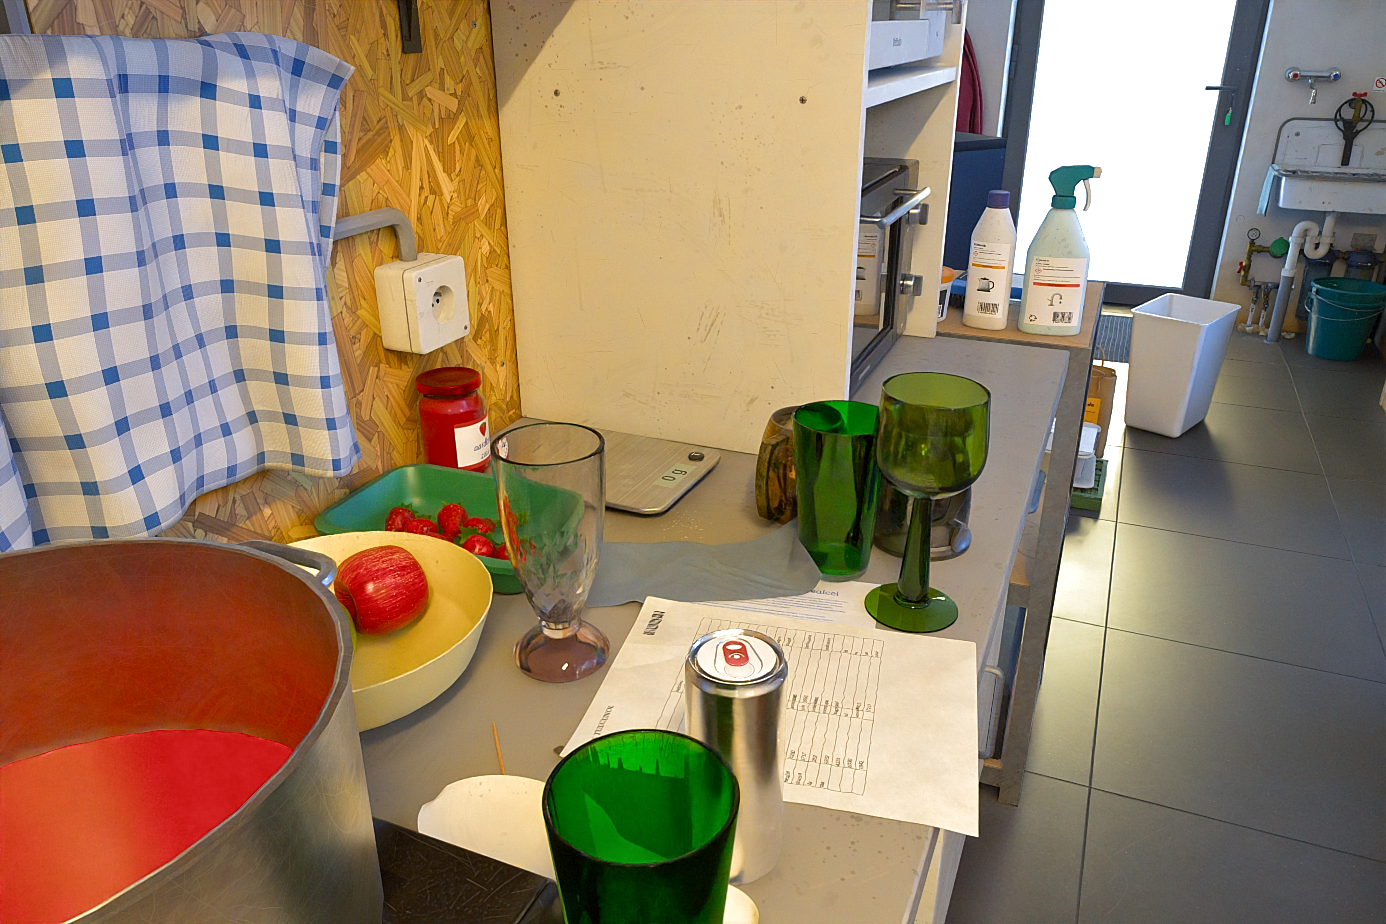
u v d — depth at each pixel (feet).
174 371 2.370
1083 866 5.818
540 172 3.767
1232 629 8.046
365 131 3.135
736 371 3.756
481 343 3.892
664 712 2.433
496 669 2.603
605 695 2.496
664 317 3.790
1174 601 8.432
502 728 2.387
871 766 2.257
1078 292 5.165
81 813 1.710
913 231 4.939
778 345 3.650
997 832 6.062
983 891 5.655
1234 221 15.279
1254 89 14.744
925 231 5.042
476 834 2.041
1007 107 16.526
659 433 3.992
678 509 3.439
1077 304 5.192
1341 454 11.218
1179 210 16.119
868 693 2.496
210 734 1.897
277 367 2.666
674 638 2.720
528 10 3.547
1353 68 14.012
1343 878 5.727
